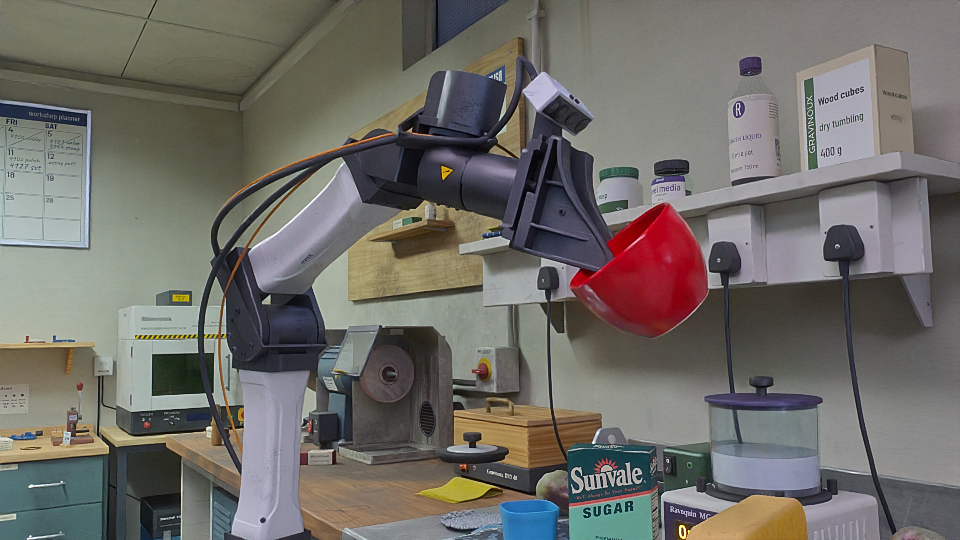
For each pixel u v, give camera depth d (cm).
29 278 350.8
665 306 55.8
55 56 348.3
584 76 168.8
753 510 67.5
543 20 182.2
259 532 81.7
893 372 108.9
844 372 115.2
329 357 210.5
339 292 286.5
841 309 115.9
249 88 396.3
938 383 103.7
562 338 172.9
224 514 196.2
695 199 112.0
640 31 154.2
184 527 241.3
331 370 194.9
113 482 362.9
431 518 125.4
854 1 115.5
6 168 348.2
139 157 379.9
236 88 397.4
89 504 302.2
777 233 106.3
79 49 340.4
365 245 261.9
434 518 125.4
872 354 111.6
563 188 63.9
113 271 369.8
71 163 362.4
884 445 109.8
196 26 318.1
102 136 371.6
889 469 109.0
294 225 81.8
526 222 63.3
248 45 339.6
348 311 278.6
